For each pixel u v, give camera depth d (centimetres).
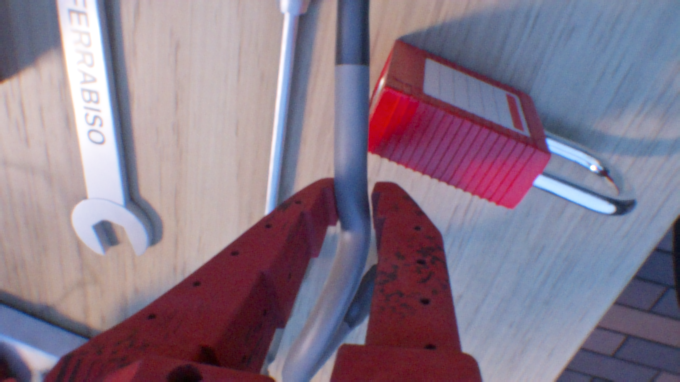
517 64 15.4
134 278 23.7
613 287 19.4
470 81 14.9
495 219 18.6
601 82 15.3
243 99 17.6
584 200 13.6
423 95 12.9
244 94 17.5
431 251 9.7
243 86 17.4
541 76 15.5
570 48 14.9
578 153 15.8
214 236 21.4
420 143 13.2
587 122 16.0
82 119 18.5
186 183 20.1
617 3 14.1
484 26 15.0
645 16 14.1
